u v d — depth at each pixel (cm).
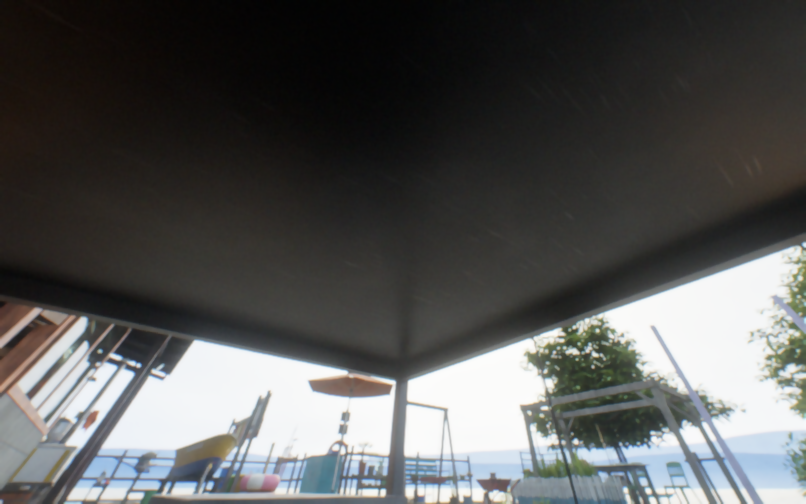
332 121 33.3
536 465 617.2
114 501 626.3
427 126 33.8
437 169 38.3
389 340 82.7
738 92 30.9
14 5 25.3
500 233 48.0
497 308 67.9
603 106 32.0
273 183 40.1
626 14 25.8
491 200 42.5
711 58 28.4
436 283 59.7
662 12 25.7
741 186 40.4
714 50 27.9
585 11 25.6
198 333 70.7
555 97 31.3
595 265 54.8
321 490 541.7
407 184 40.2
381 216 45.0
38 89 30.7
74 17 26.0
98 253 52.1
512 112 32.5
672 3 25.2
